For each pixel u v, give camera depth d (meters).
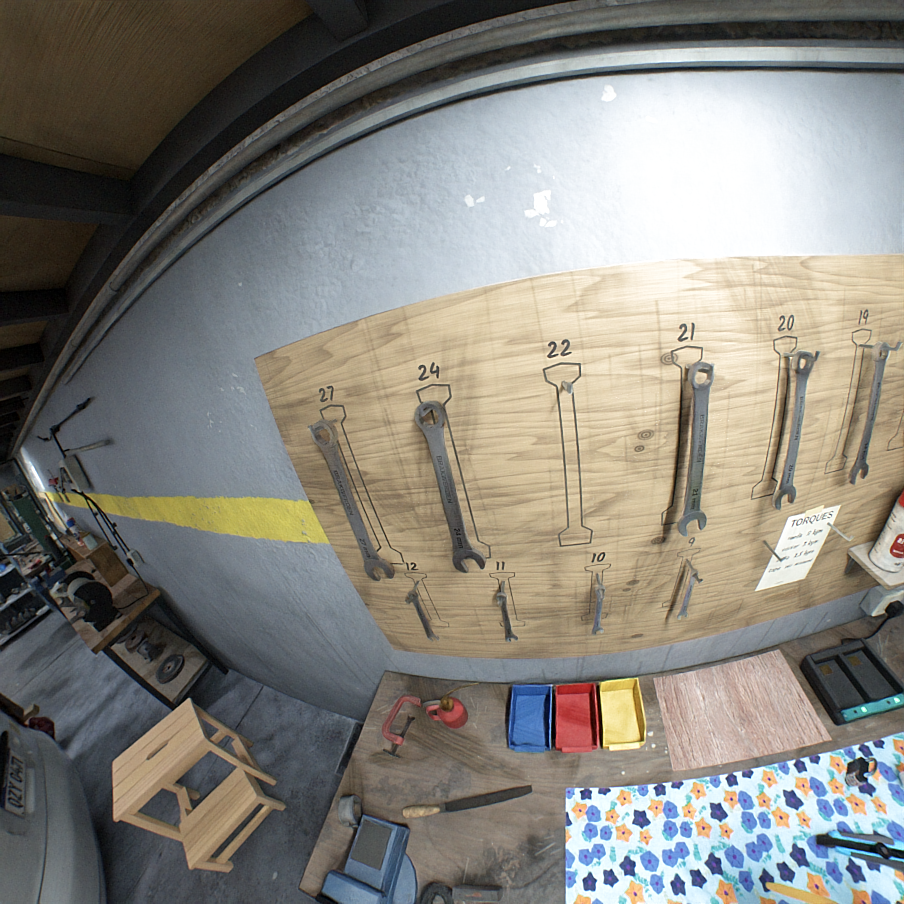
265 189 0.374
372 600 0.651
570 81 0.251
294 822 0.738
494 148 0.310
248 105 0.277
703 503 0.408
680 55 0.189
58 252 0.382
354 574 0.624
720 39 0.175
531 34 0.207
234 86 0.264
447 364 0.411
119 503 0.980
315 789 0.900
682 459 0.391
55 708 0.998
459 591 0.575
